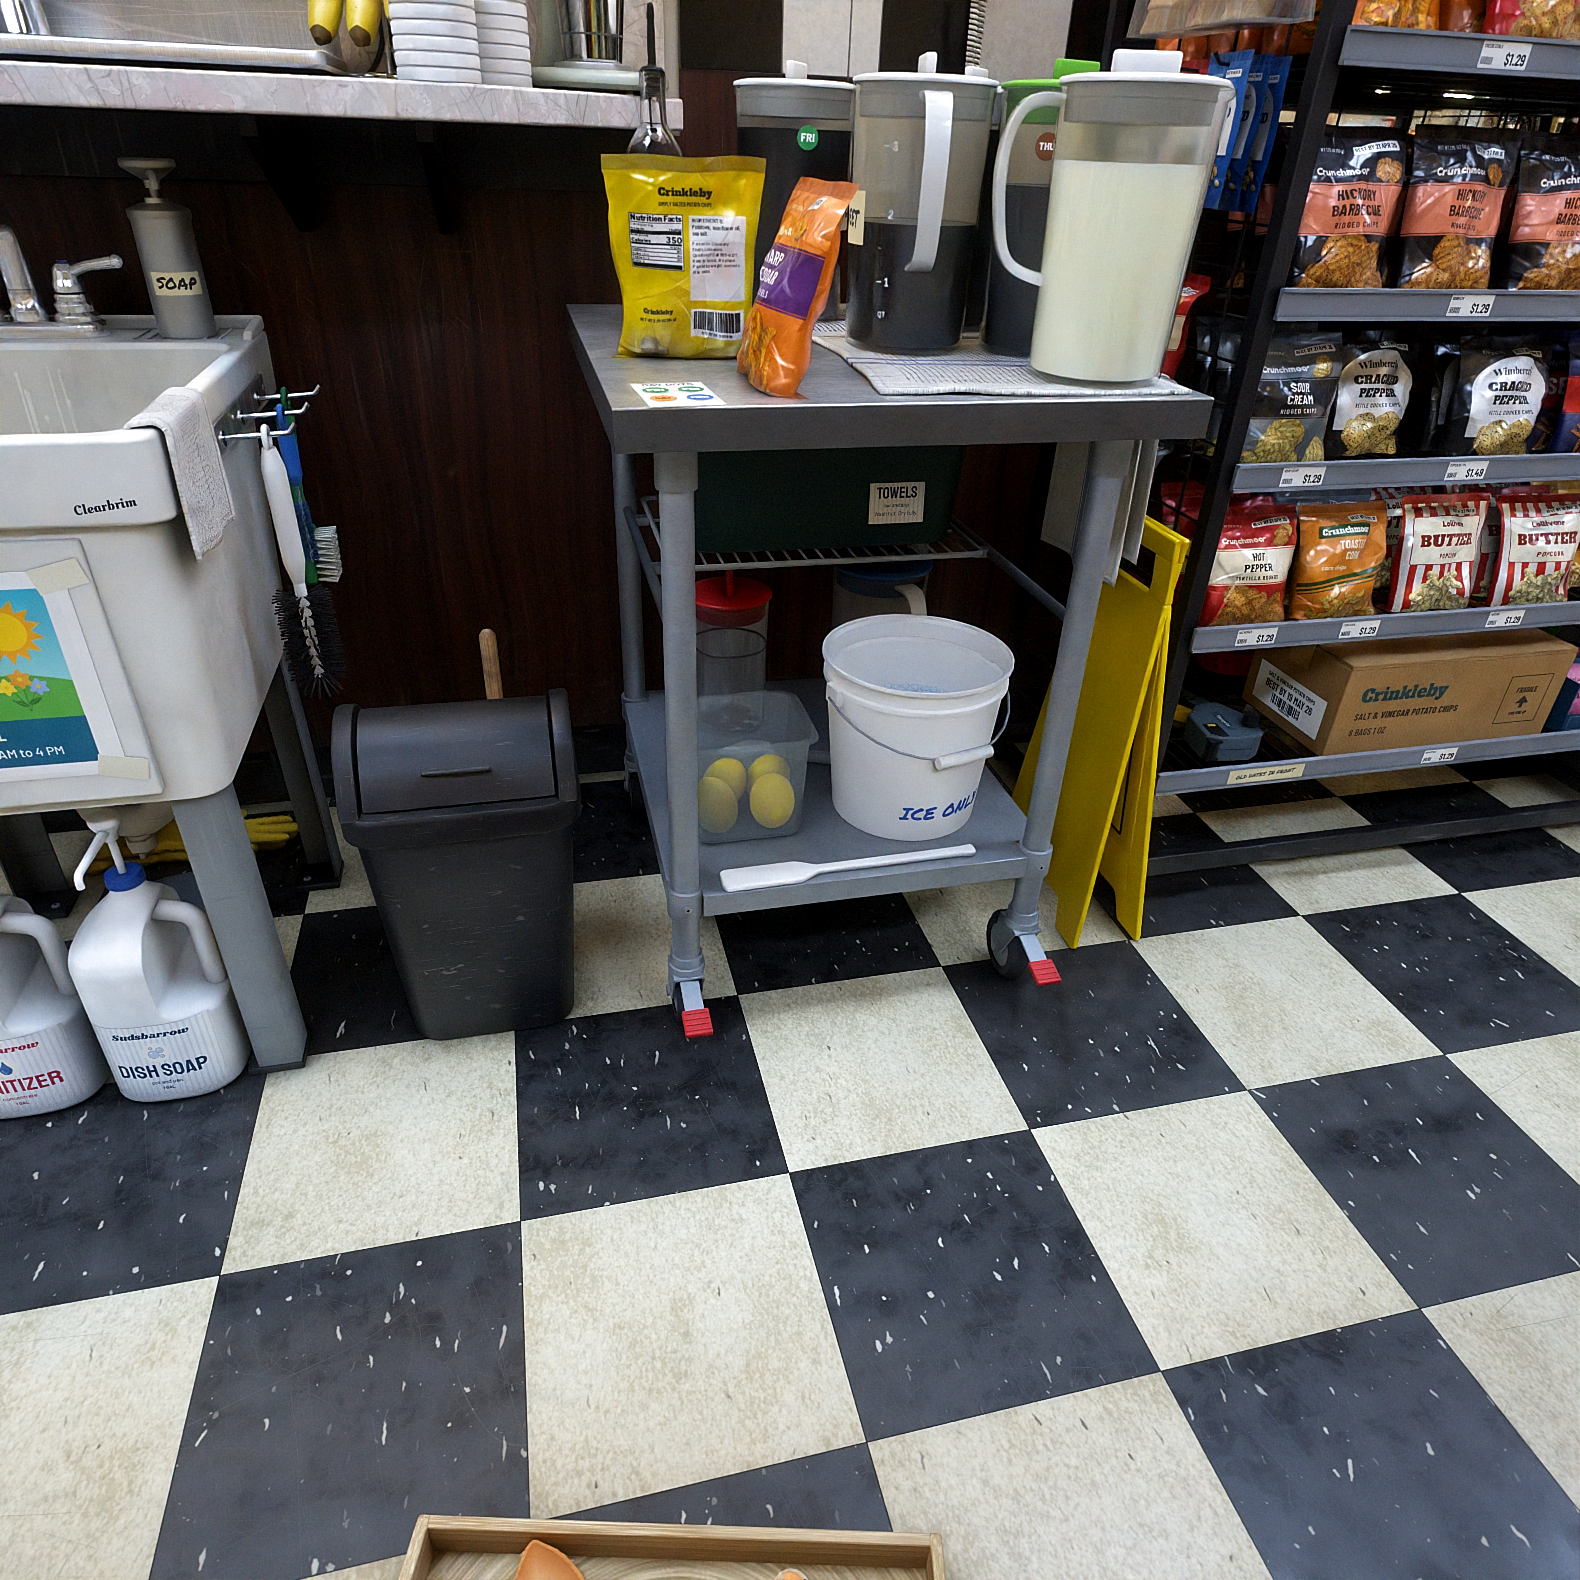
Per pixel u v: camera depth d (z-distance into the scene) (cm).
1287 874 176.9
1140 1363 104.6
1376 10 112.9
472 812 118.5
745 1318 107.2
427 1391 100.0
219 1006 126.1
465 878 123.9
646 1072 134.9
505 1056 136.4
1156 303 101.0
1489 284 136.8
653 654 187.7
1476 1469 97.1
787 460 130.7
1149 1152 126.7
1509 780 206.6
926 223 105.7
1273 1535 91.9
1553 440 146.3
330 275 146.5
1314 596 149.4
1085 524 116.1
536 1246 113.3
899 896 168.2
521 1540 86.4
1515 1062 141.5
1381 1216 120.1
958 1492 94.0
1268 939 162.1
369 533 165.5
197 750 108.2
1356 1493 95.1
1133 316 100.9
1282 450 135.9
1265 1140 128.9
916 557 138.7
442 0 106.5
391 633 174.6
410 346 153.4
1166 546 132.8
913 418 99.1
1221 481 132.5
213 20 116.8
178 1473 93.2
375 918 159.2
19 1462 93.5
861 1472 95.2
